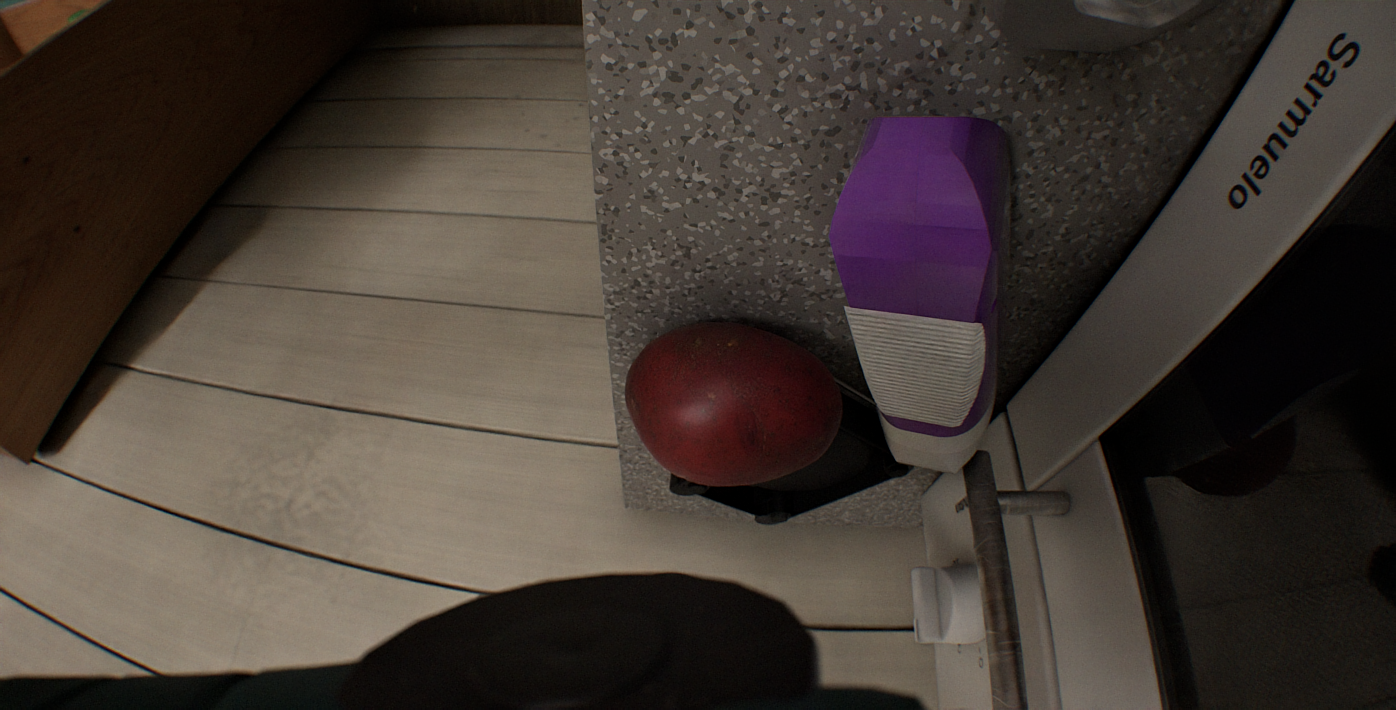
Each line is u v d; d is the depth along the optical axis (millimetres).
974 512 193
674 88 164
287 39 749
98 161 461
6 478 399
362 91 868
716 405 202
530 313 577
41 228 399
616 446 494
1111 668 148
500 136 778
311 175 722
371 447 474
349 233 647
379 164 736
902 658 383
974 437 182
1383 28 70
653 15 146
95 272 478
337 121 810
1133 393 165
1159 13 103
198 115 604
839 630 399
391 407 500
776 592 417
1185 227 144
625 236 214
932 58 147
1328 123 89
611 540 438
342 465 461
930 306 135
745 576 424
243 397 495
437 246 636
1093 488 180
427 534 430
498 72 901
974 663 237
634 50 155
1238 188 121
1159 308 156
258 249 627
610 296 241
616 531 443
